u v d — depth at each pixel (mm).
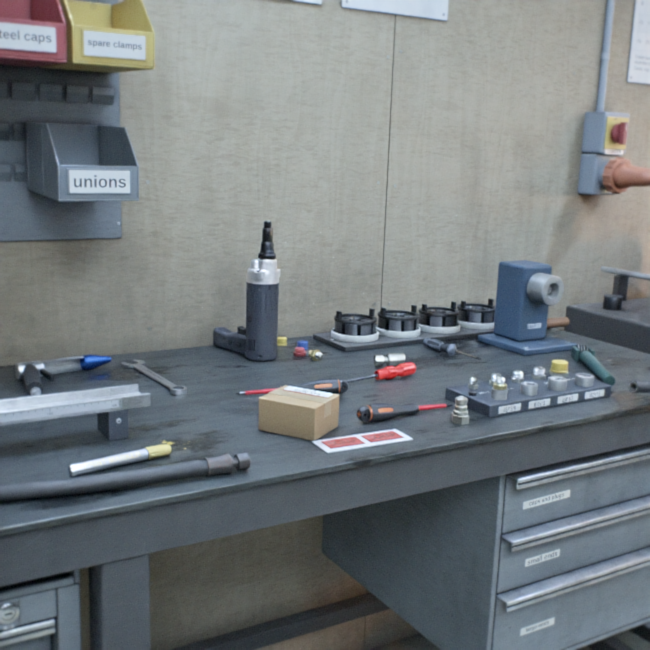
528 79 2238
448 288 2239
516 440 1427
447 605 1625
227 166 1854
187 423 1382
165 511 1116
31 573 1039
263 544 2100
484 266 2288
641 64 2434
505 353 1925
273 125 1890
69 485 1082
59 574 1133
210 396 1529
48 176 1494
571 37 2285
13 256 1662
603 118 2315
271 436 1336
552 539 1530
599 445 1539
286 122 1905
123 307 1797
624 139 2318
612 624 1717
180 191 1810
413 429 1392
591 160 2360
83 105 1669
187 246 1843
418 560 1694
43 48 1385
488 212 2258
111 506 1065
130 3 1557
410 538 1711
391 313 2059
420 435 1365
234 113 1838
